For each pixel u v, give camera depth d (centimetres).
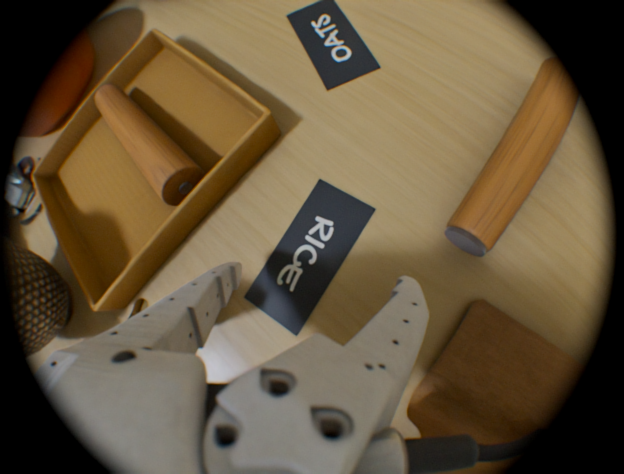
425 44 13.6
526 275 10.7
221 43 16.5
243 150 12.8
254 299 12.9
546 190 11.1
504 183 9.6
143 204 14.8
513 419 9.3
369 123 13.4
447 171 12.2
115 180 15.6
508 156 9.9
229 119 14.6
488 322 10.3
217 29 16.8
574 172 10.9
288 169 13.8
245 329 12.8
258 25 16.1
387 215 12.4
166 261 14.3
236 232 13.8
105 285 14.2
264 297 12.8
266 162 14.1
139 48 15.8
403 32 14.0
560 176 11.1
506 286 10.8
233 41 16.3
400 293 8.6
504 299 10.8
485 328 10.2
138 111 14.1
